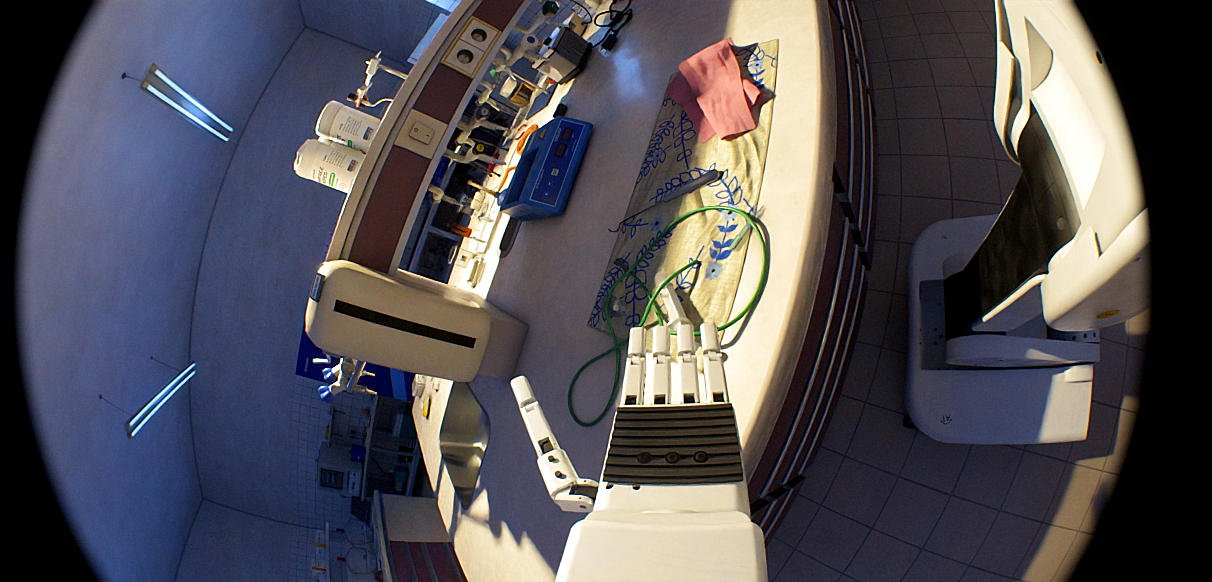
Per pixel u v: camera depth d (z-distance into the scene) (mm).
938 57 619
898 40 778
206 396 2412
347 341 418
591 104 856
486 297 1017
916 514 487
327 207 3285
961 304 315
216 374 2530
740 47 451
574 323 602
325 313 397
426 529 2102
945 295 371
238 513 2487
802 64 344
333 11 2246
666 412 190
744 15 458
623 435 178
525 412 228
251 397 2862
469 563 645
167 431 1558
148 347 1331
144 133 755
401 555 1697
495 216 1201
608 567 78
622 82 754
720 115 431
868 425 738
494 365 700
